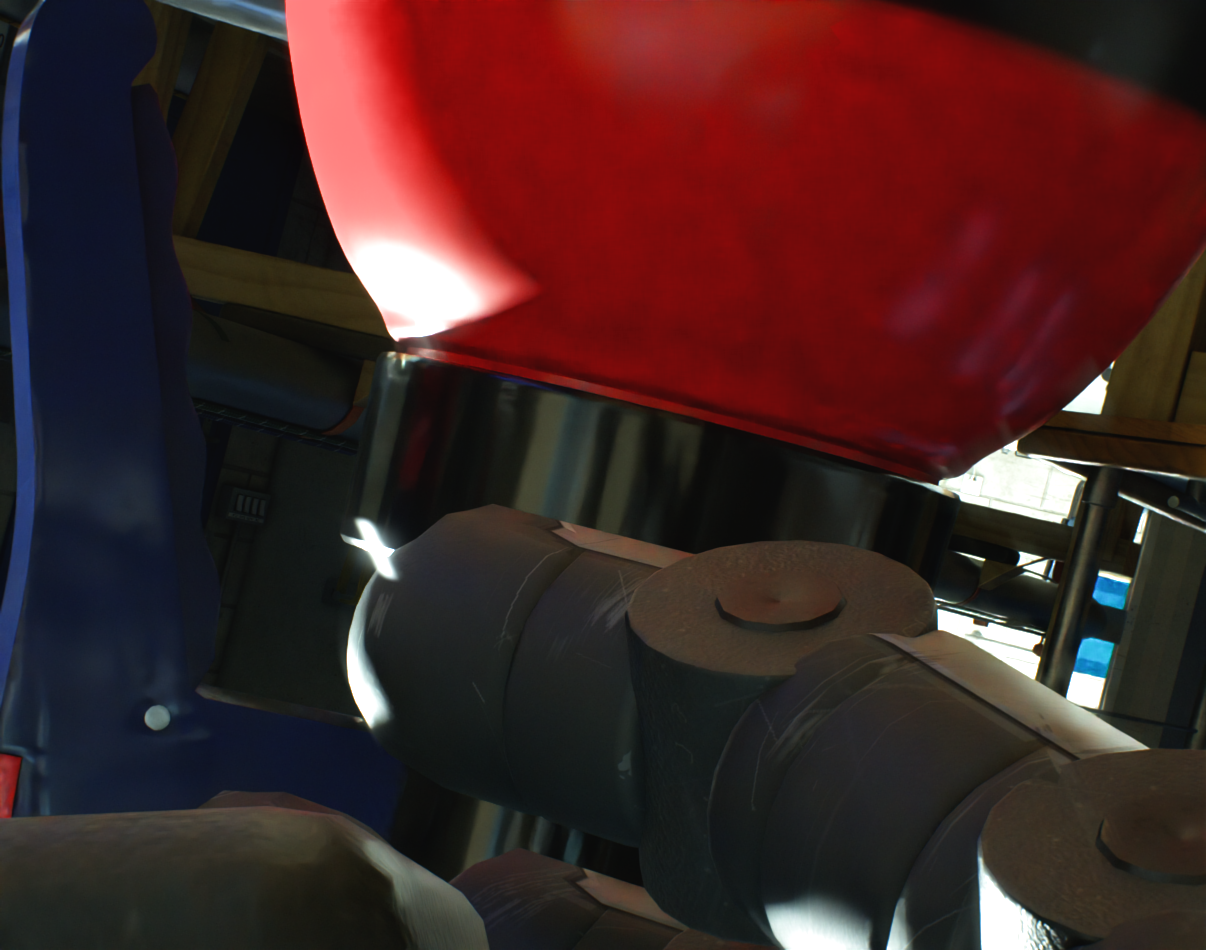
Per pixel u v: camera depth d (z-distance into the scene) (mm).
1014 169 350
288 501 10170
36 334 369
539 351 367
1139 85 354
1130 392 3167
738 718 210
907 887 192
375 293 391
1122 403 3169
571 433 364
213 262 4025
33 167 368
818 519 368
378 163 370
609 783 219
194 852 70
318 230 10136
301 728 379
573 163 351
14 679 370
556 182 353
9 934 69
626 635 219
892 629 213
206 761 377
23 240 368
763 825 205
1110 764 193
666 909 221
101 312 371
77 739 372
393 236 374
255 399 3754
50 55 367
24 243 368
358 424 3975
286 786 379
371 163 371
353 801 382
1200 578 8922
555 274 359
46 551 370
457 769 229
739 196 347
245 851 70
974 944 188
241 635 10181
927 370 363
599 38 345
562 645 221
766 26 341
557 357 366
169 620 375
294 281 3972
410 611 229
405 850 381
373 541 381
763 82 342
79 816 72
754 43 341
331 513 10099
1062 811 188
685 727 213
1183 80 358
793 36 341
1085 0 346
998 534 6213
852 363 360
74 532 371
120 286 371
